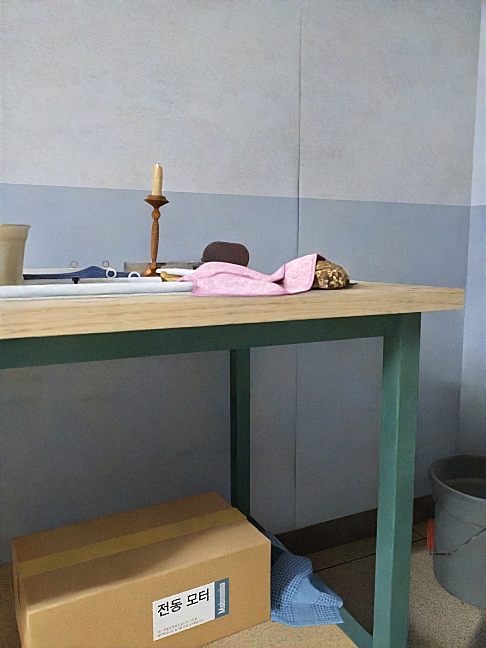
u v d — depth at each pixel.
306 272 0.765
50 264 1.198
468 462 1.582
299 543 1.586
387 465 0.832
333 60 1.446
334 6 1.428
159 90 1.256
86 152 1.202
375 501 1.701
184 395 1.375
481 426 1.738
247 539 0.979
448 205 1.685
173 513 1.077
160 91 1.257
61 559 0.916
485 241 1.683
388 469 0.830
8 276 0.634
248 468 1.379
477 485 1.577
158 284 0.677
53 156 1.174
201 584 0.916
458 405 1.811
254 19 1.336
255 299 0.632
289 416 1.522
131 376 1.309
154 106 1.255
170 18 1.247
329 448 1.597
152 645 0.884
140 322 0.575
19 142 1.142
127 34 1.210
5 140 1.130
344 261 1.540
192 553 0.934
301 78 1.411
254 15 1.334
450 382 1.782
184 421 1.384
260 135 1.380
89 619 0.826
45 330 0.535
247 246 1.402
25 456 1.224
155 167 0.857
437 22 1.581
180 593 0.897
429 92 1.600
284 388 1.503
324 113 1.454
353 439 1.632
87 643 0.829
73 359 0.597
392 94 1.543
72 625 0.814
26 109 1.140
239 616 0.963
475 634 1.269
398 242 1.617
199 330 0.658
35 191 1.167
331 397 1.578
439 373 1.755
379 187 1.562
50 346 0.584
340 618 0.998
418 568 1.535
